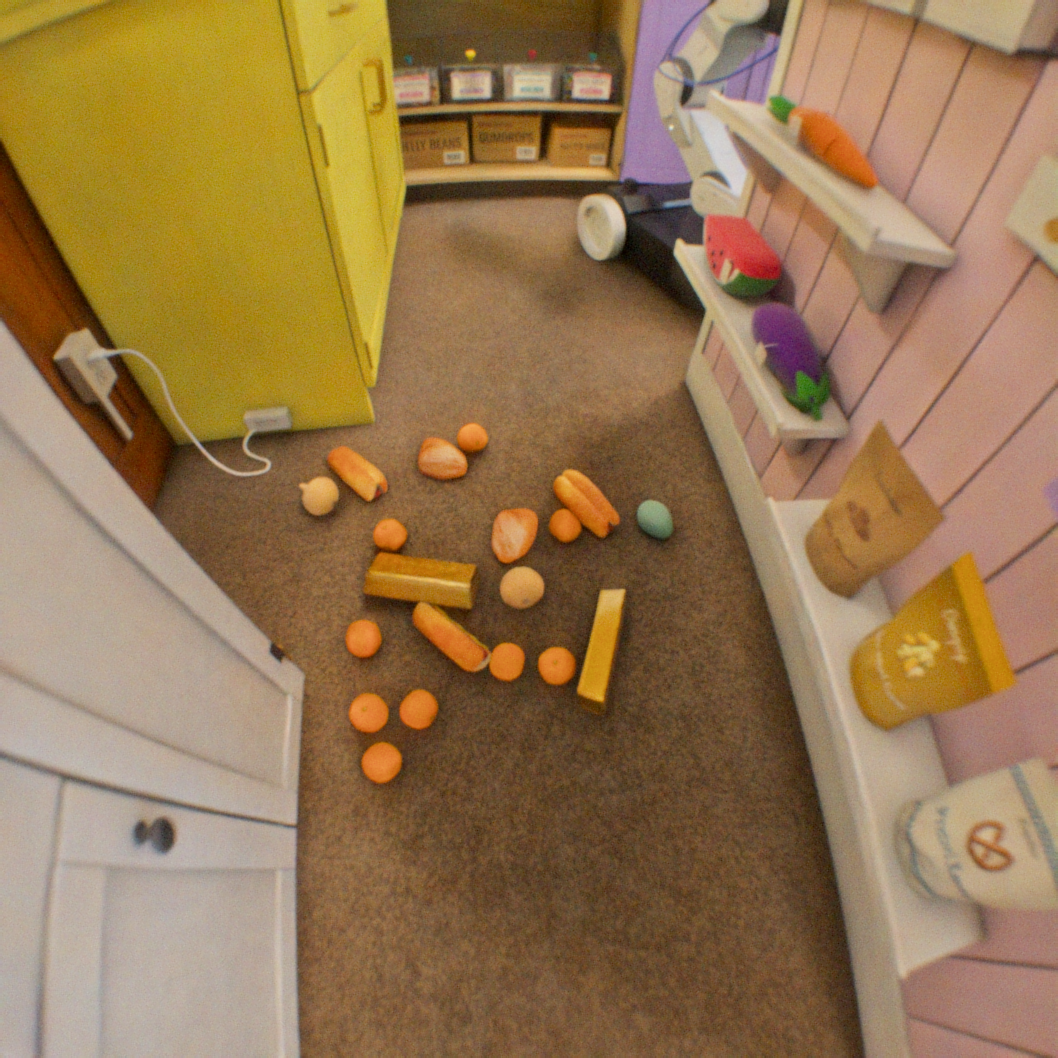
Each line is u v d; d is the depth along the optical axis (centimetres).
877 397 60.1
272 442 113.8
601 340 132.7
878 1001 52.6
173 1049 30.1
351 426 116.1
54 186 59.9
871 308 55.5
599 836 73.3
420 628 86.8
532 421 116.8
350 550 99.1
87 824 28.4
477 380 123.9
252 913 50.1
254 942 48.8
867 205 46.1
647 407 119.8
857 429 65.1
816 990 58.8
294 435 114.9
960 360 45.3
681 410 119.6
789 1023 56.6
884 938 40.4
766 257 73.2
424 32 158.1
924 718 52.4
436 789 76.9
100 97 51.3
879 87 46.0
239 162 64.9
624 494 106.5
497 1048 56.8
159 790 37.8
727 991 60.1
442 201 179.2
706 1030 57.2
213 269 79.4
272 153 64.8
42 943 22.0
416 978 62.0
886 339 56.6
